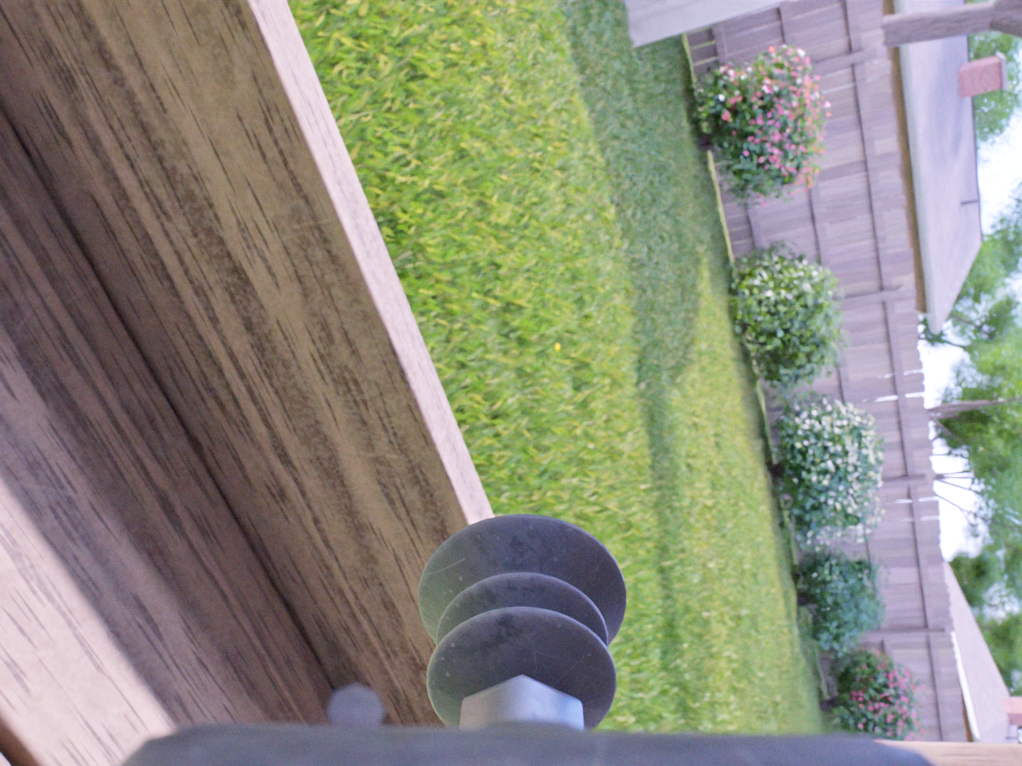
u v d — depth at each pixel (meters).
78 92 0.232
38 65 0.231
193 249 0.249
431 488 0.272
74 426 0.245
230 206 0.237
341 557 0.301
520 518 0.092
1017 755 0.283
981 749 0.288
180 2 0.210
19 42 0.229
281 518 0.299
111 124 0.234
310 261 0.240
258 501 0.298
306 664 0.325
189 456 0.285
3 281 0.231
